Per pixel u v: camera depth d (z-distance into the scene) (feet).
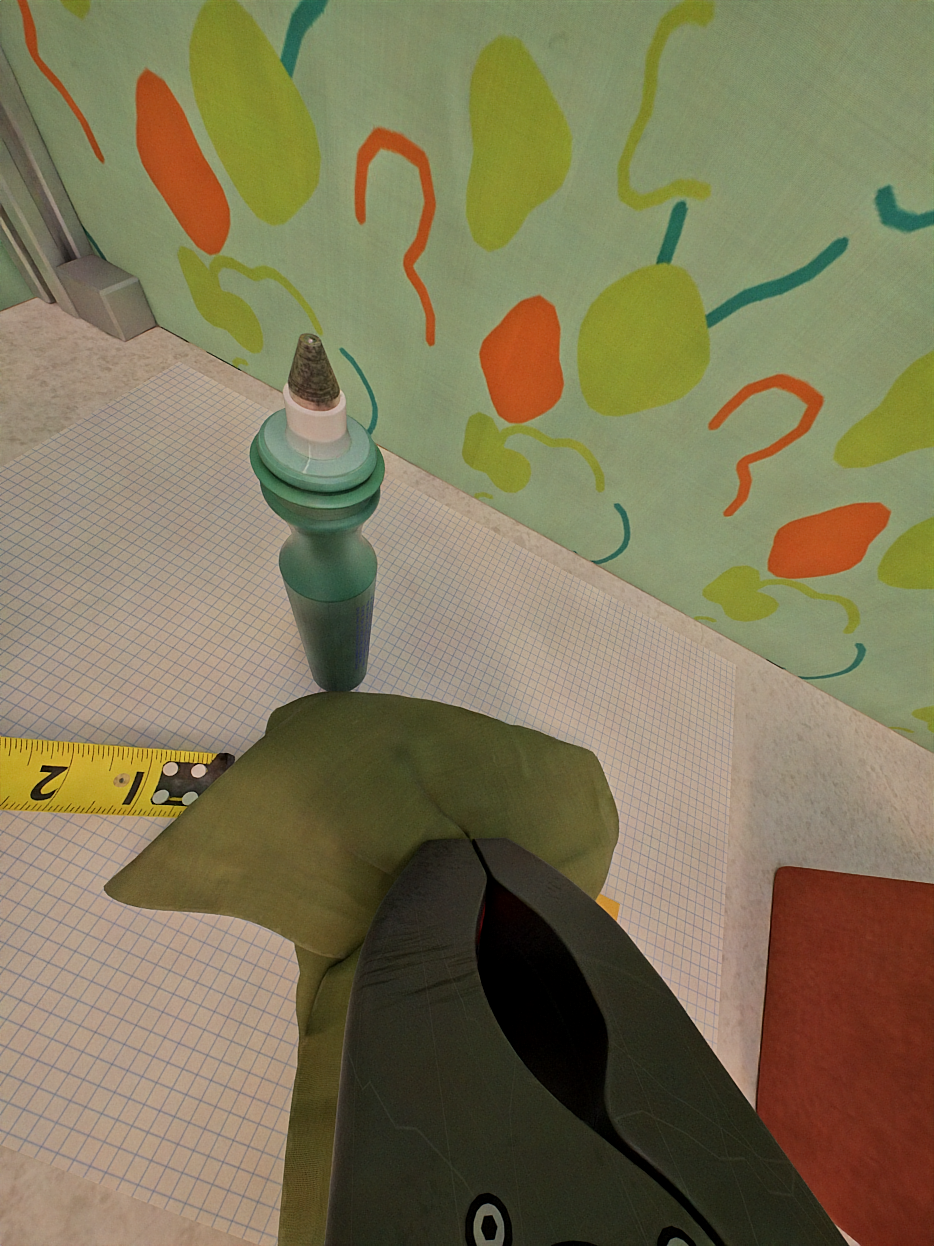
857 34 0.298
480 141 0.424
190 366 0.773
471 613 0.720
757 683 0.862
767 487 0.602
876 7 0.287
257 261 0.618
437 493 0.821
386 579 0.698
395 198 0.491
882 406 0.473
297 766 0.428
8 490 0.574
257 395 0.791
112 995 0.397
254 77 0.447
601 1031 0.222
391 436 0.800
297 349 0.181
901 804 0.837
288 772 0.426
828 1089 0.469
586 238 0.455
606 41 0.344
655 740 0.721
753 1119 0.181
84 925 0.412
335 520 0.250
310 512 0.240
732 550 0.713
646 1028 0.217
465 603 0.725
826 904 0.582
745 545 0.695
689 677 0.810
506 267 0.506
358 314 0.627
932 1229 0.355
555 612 0.778
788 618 0.787
